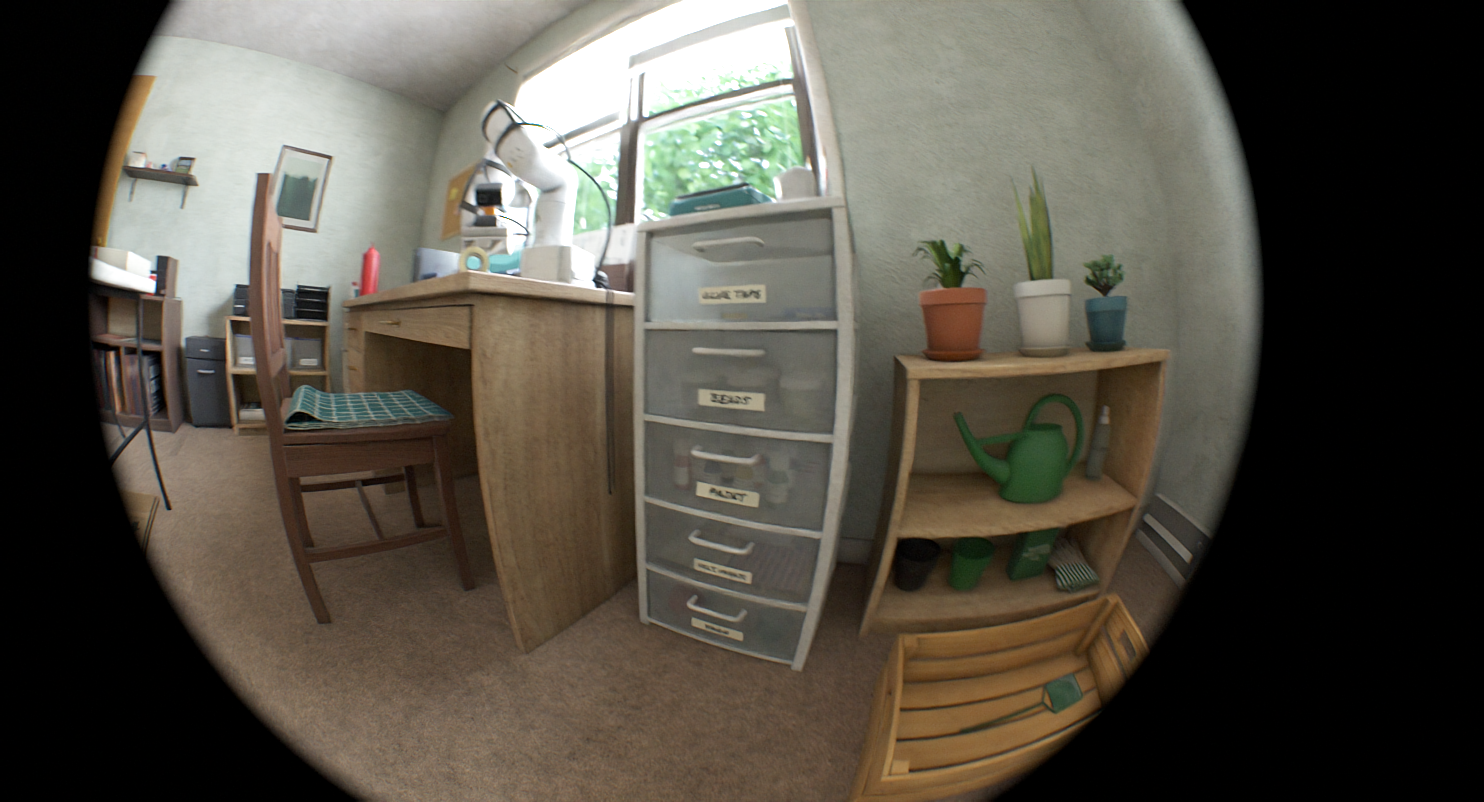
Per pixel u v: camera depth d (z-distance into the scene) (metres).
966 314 0.524
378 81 1.749
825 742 0.223
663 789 0.162
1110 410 0.371
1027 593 0.324
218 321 0.889
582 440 0.664
